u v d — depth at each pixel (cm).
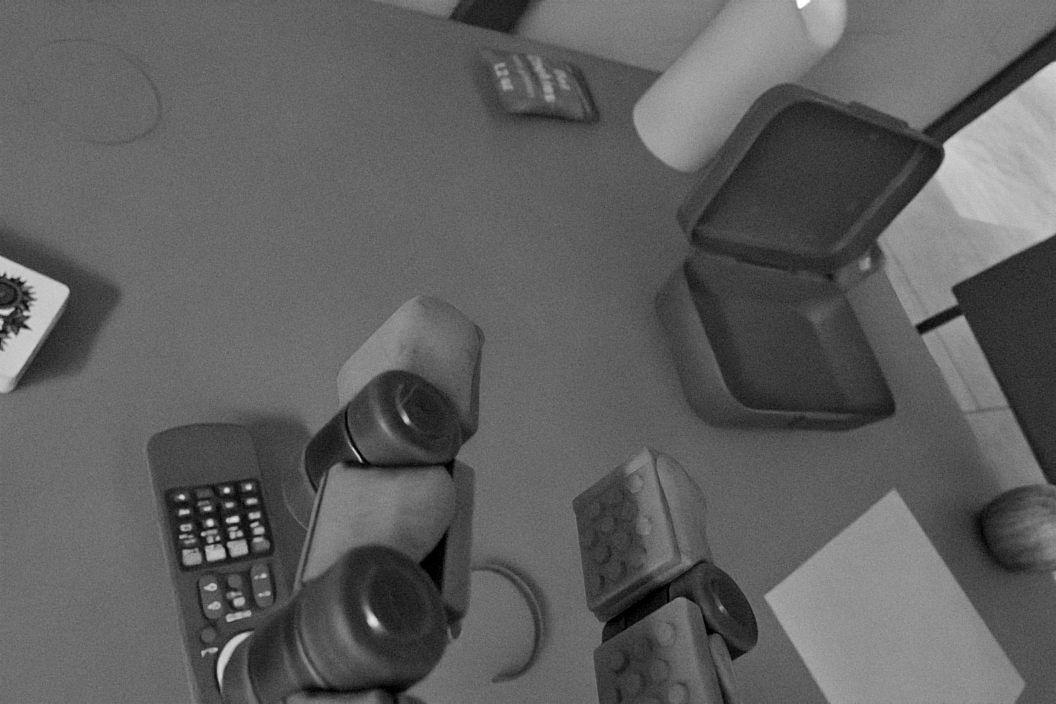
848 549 67.6
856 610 64.6
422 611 7.8
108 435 42.0
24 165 46.7
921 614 68.4
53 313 41.9
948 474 81.0
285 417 47.5
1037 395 120.3
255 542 40.9
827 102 62.1
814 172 71.2
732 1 73.5
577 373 61.4
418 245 59.2
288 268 52.5
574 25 90.1
